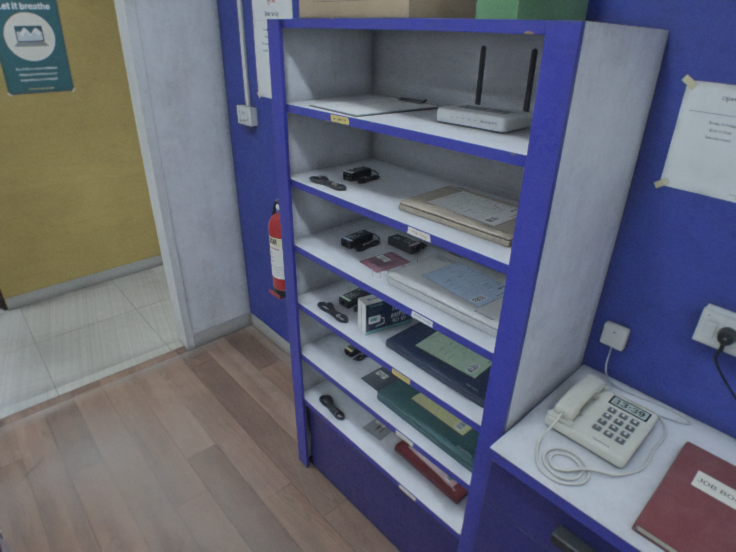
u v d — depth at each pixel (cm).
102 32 287.6
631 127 96.9
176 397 239.9
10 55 260.5
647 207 107.4
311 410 188.9
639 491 94.8
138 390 243.6
